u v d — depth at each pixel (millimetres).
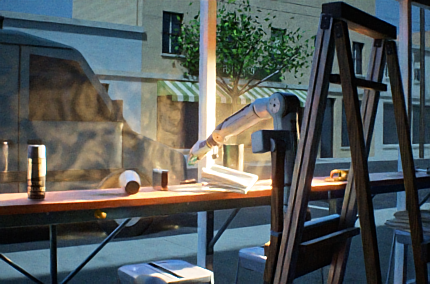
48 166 6105
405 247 3780
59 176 6168
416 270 1899
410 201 1915
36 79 6001
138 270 2224
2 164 5799
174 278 2104
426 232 3009
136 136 6756
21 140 5919
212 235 2788
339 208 2888
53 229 2207
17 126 5890
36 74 6000
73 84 6259
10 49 5824
